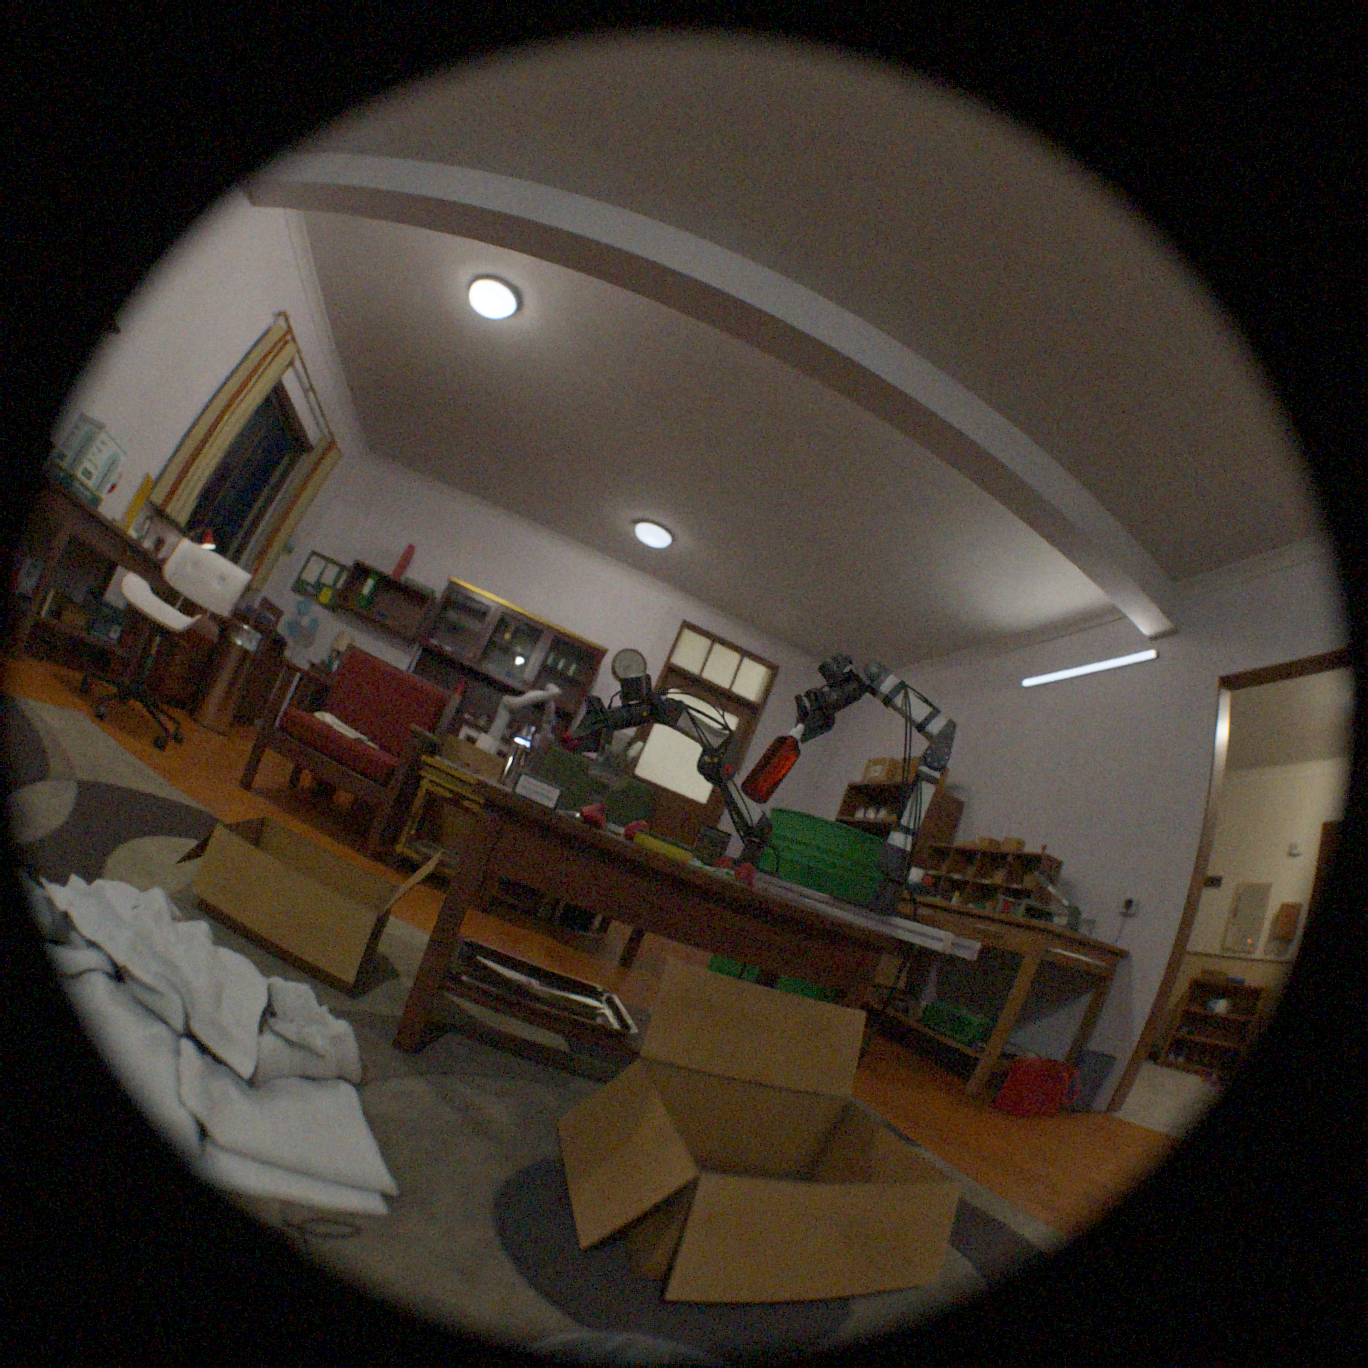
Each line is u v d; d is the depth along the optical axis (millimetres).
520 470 4625
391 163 1710
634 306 2545
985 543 3211
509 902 2915
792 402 2846
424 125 1516
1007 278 1581
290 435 3960
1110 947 2026
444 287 2698
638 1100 775
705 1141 897
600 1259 517
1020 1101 1608
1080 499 2351
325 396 3913
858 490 3319
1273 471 1453
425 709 3020
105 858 803
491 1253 455
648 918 1077
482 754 3270
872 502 3367
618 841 1050
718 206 1807
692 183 1720
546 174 1806
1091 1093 1673
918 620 4441
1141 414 1773
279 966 958
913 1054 2440
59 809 787
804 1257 489
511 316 2849
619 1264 516
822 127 1278
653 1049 919
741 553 4634
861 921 1249
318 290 2830
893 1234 531
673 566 5333
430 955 962
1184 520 2114
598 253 1956
